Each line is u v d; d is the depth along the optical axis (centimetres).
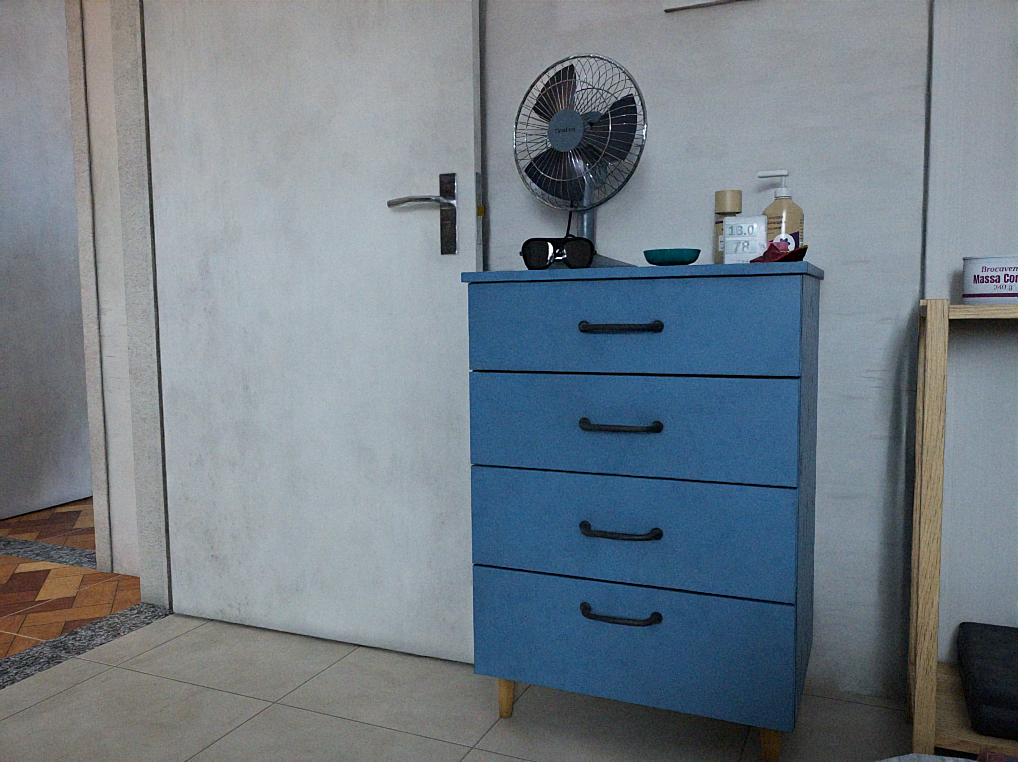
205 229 204.2
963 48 148.0
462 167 175.9
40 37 332.0
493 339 151.1
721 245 161.7
